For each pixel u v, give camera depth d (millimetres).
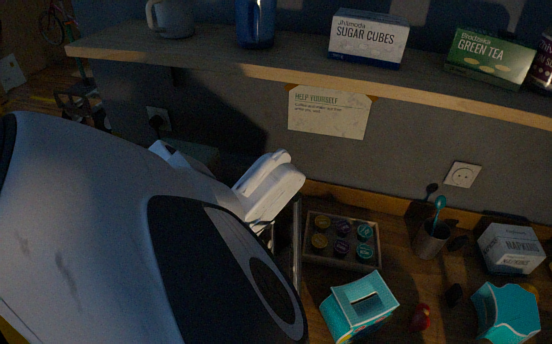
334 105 681
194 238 105
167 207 113
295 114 722
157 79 763
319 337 568
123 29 583
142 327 79
